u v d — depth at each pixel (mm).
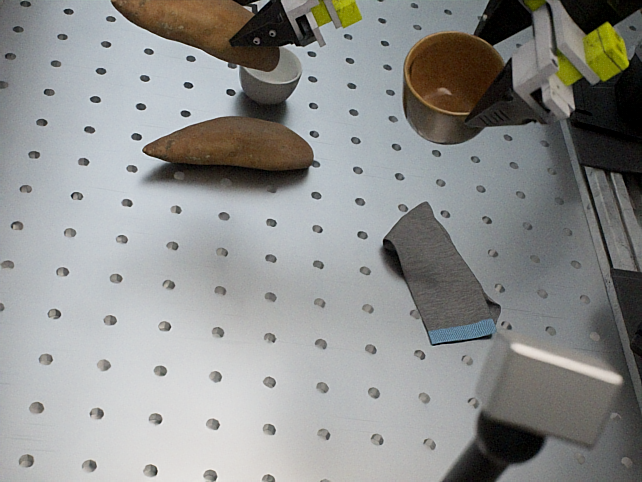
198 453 814
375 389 903
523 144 1191
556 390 319
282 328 920
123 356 857
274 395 869
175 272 932
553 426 321
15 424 791
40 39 1101
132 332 876
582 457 911
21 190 960
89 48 1111
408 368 925
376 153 1114
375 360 922
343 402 882
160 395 841
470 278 999
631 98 1160
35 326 855
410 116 708
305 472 827
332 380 895
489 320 977
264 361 890
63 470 775
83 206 957
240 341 898
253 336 905
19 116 1015
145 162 1016
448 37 712
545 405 320
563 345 993
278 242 989
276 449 834
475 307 983
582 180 1151
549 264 1065
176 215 979
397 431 876
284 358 898
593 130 1165
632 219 1087
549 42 602
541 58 597
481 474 368
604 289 1060
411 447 869
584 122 1157
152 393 840
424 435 880
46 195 955
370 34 1262
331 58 1209
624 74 1199
